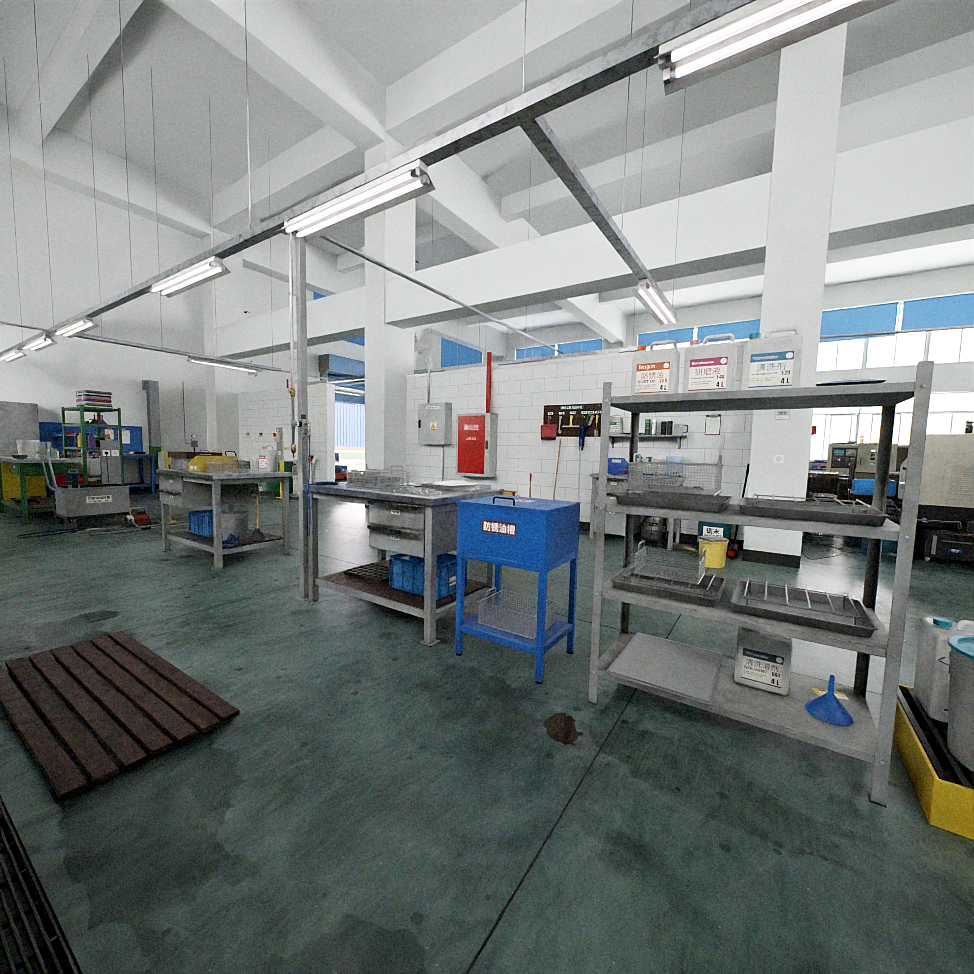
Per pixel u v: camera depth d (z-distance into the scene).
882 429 1.708
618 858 1.204
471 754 1.600
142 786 1.416
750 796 1.434
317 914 1.042
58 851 1.185
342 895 1.087
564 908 1.069
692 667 1.934
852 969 0.955
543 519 2.028
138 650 2.243
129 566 3.901
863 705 1.696
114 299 4.661
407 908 1.060
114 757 1.500
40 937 1.050
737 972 0.945
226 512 4.368
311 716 1.802
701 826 1.314
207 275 3.672
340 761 1.549
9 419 7.962
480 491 2.844
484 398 7.024
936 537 4.718
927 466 4.873
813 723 1.574
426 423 7.489
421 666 2.237
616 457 5.891
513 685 2.077
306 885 1.110
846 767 1.579
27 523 5.735
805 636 1.498
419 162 2.247
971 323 13.088
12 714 1.699
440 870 1.157
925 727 1.625
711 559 4.316
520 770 1.526
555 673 2.198
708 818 1.343
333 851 1.204
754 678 1.794
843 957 0.978
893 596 1.363
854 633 1.473
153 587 3.354
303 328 3.016
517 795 1.415
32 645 2.365
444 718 1.810
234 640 2.482
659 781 1.490
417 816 1.325
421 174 2.305
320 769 1.508
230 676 2.097
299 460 3.095
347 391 11.566
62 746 1.592
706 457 5.282
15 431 8.035
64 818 1.289
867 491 5.807
